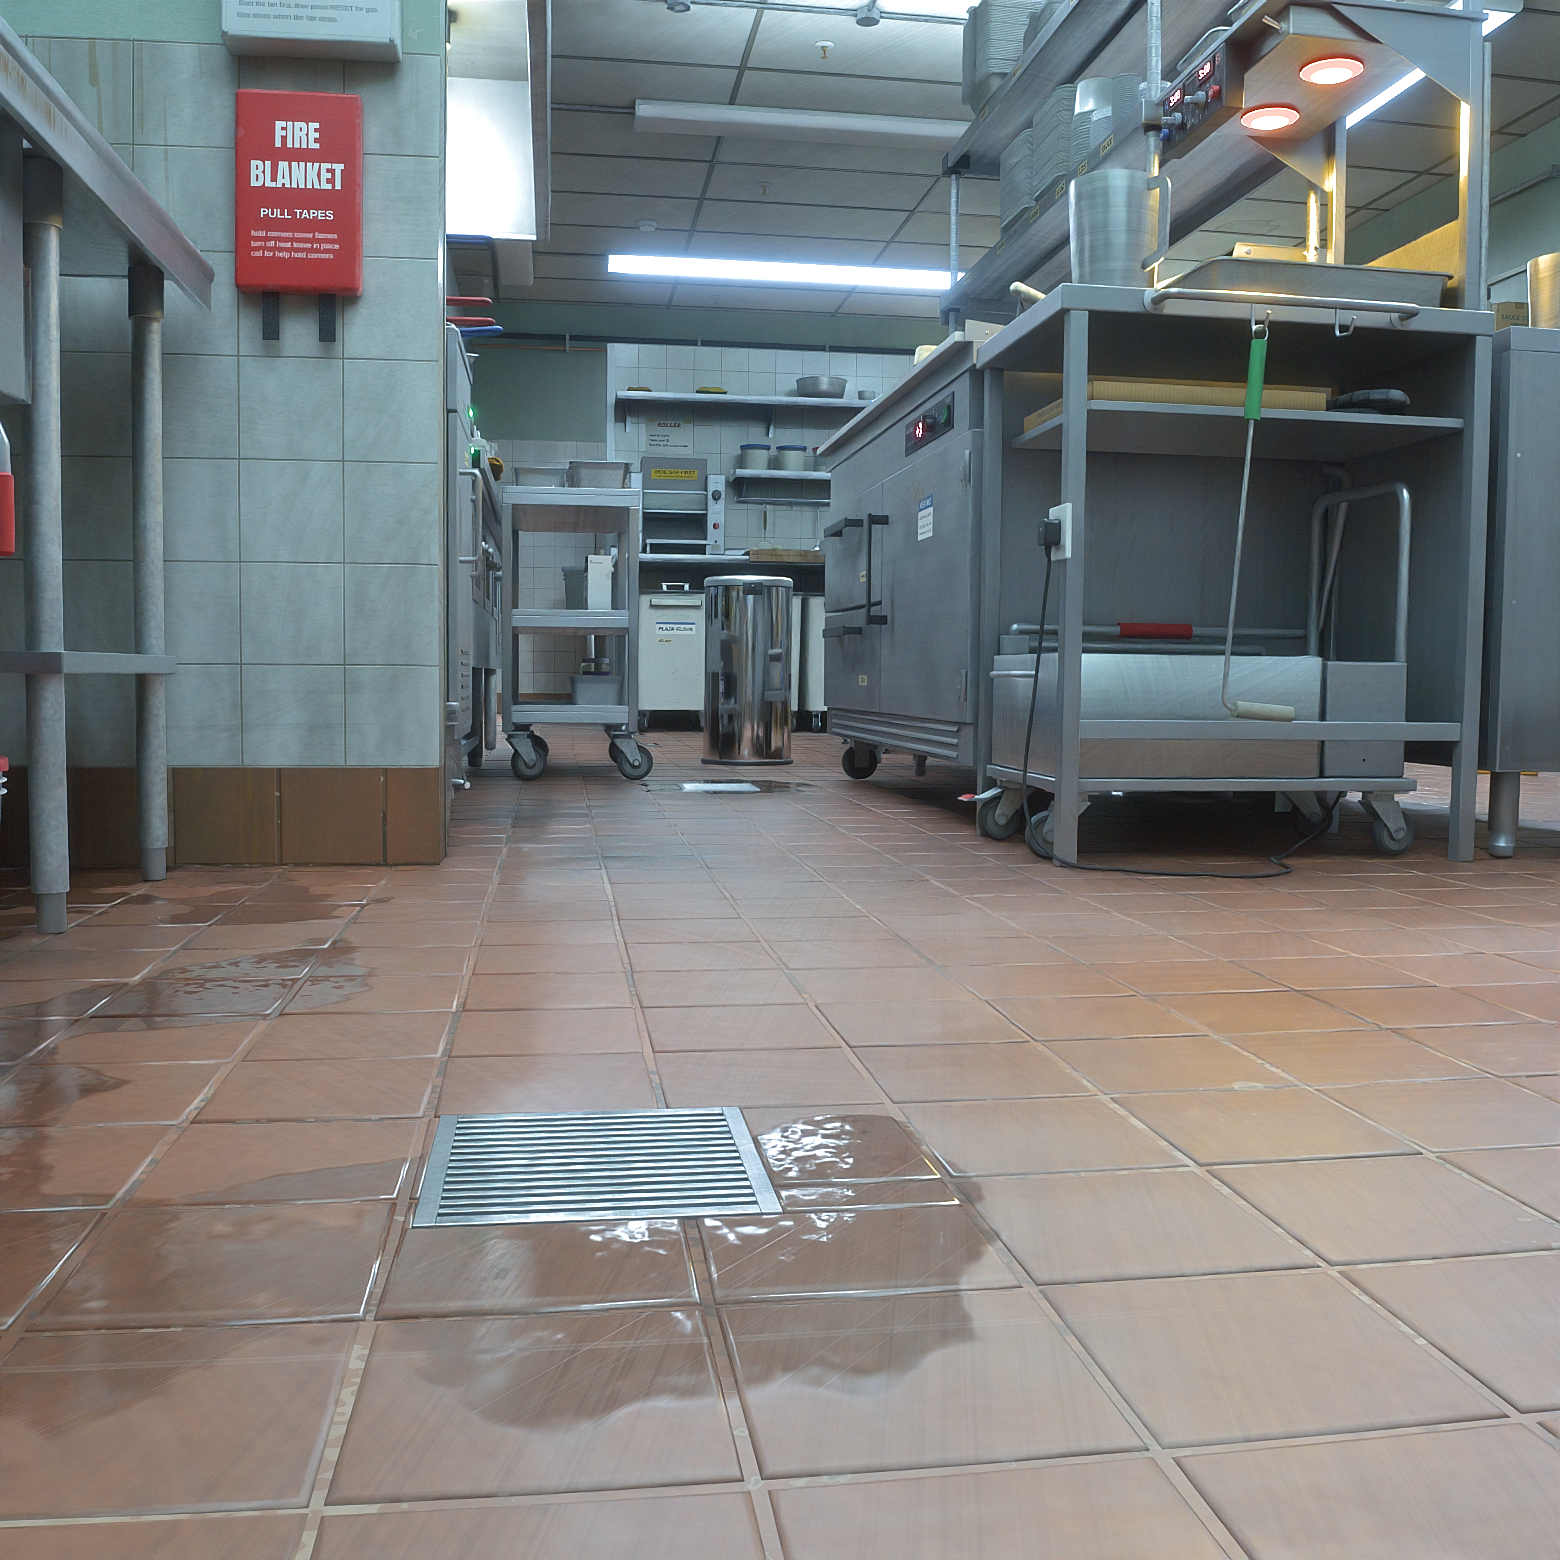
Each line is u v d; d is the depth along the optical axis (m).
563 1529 0.502
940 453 2.956
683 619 7.472
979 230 8.712
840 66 6.356
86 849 2.175
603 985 1.396
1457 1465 0.543
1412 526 2.557
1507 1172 0.875
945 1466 0.548
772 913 1.836
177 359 2.142
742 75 6.457
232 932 1.651
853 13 5.794
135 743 2.174
